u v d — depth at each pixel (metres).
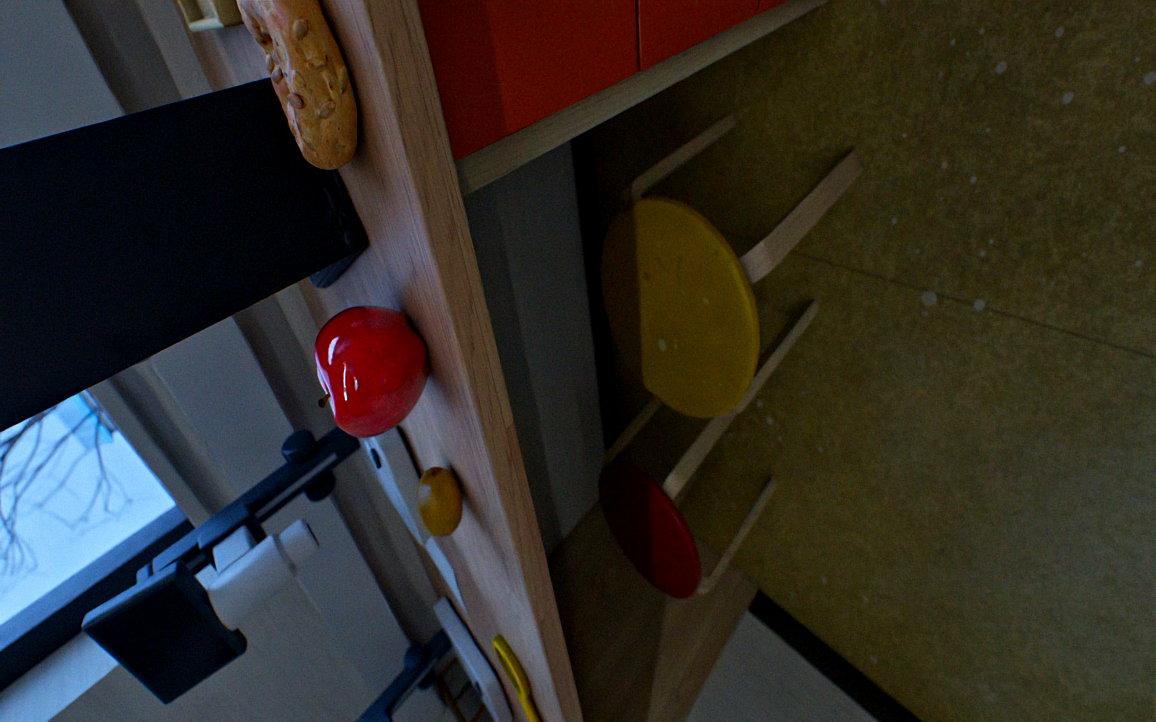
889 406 0.869
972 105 0.619
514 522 0.391
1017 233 0.637
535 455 1.357
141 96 0.592
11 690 0.742
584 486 1.593
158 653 0.515
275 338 0.780
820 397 0.972
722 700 1.218
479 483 0.399
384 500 1.024
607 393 1.529
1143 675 0.736
